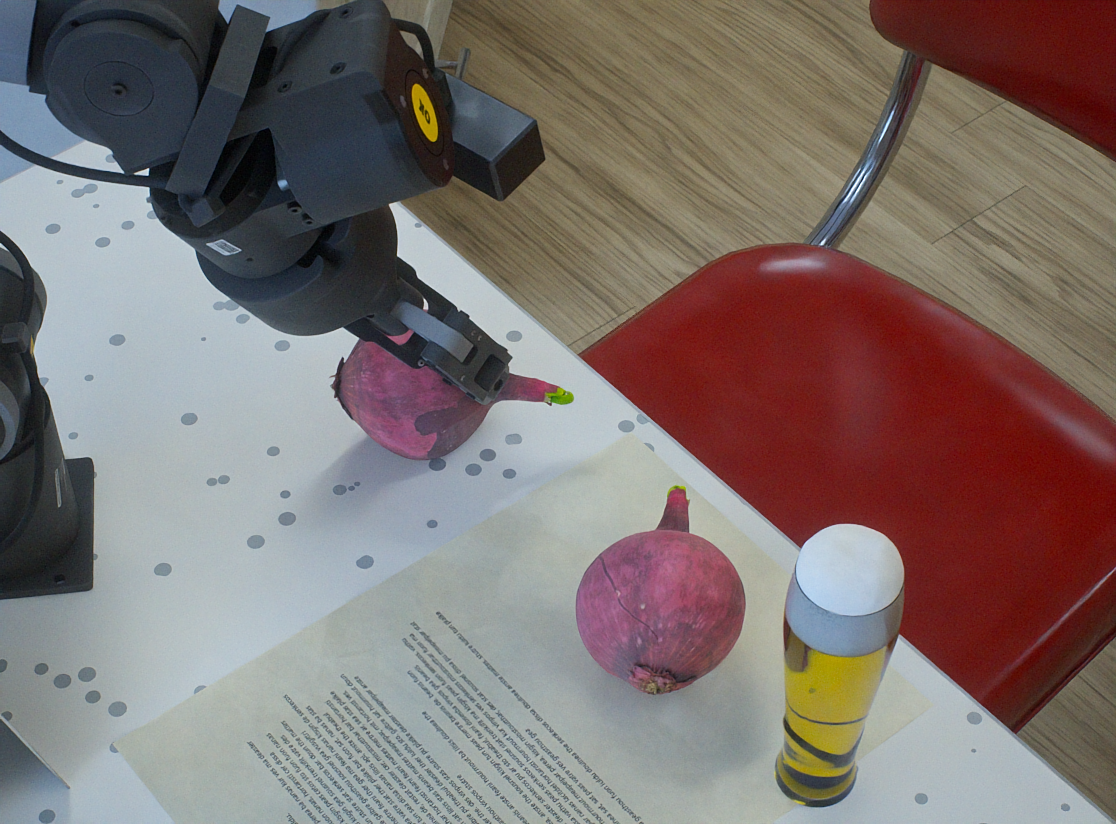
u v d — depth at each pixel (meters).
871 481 1.368
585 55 2.452
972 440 1.393
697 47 2.462
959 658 1.277
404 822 0.895
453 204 2.277
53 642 0.959
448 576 0.985
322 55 0.783
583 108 2.386
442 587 0.981
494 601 0.975
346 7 0.798
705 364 1.441
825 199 2.282
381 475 1.027
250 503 1.015
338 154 0.791
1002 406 1.415
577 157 2.329
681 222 2.257
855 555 0.794
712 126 2.365
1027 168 2.319
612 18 2.500
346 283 0.869
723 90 2.408
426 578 0.984
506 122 0.875
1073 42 1.379
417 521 1.008
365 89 0.772
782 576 0.985
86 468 1.023
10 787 0.906
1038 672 1.287
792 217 2.263
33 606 0.973
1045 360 2.120
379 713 0.933
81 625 0.966
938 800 0.902
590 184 2.298
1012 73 1.425
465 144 0.871
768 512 1.350
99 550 0.996
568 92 2.405
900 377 1.432
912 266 2.212
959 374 1.436
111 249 1.136
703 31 2.483
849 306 1.480
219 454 1.036
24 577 0.977
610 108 2.386
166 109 0.764
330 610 0.972
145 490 1.021
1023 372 1.442
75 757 0.917
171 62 0.748
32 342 0.917
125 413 1.055
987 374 1.437
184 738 0.924
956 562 1.324
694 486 1.022
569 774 0.912
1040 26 1.392
